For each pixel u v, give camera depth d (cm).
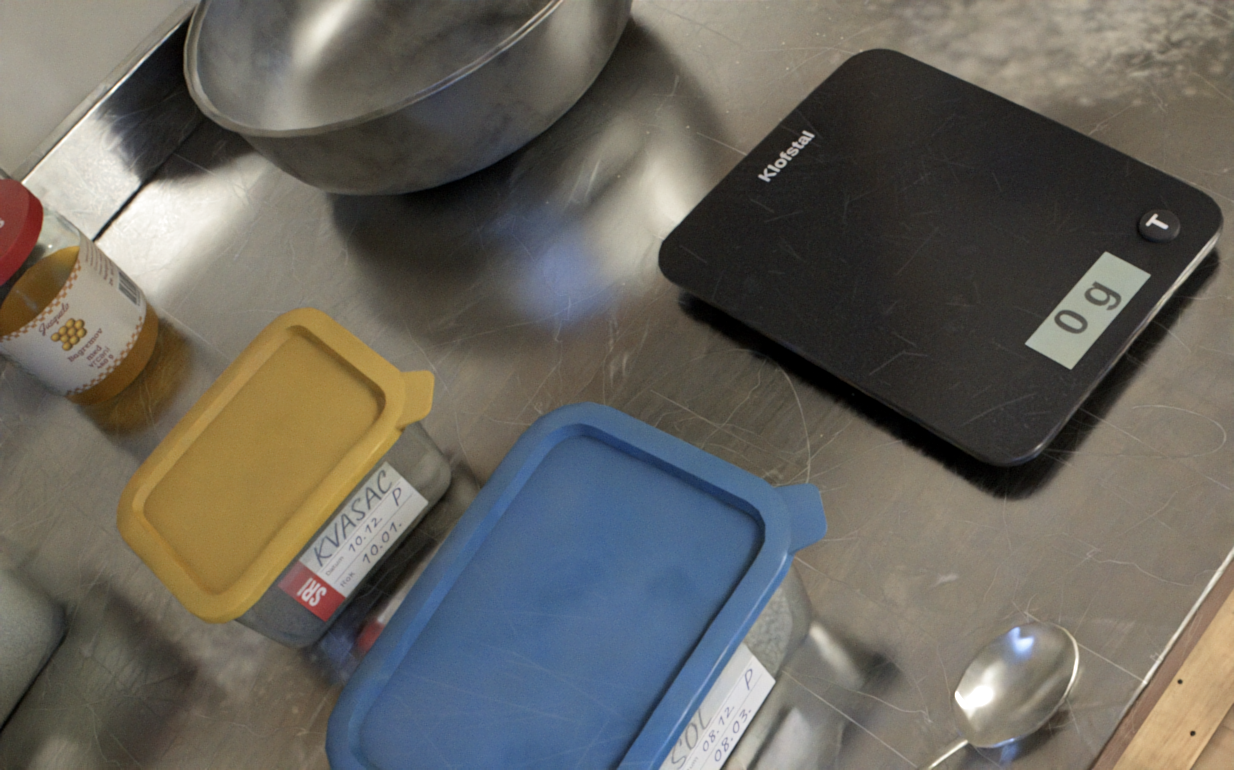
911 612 52.6
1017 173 56.9
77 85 58.7
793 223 56.8
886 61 59.6
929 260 55.7
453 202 61.1
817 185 57.4
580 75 57.7
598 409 47.4
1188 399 54.9
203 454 50.0
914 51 62.1
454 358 57.9
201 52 54.9
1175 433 54.4
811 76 61.9
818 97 59.1
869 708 51.5
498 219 60.4
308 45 62.4
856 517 54.0
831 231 56.5
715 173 60.3
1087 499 53.7
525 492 47.0
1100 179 56.6
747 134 61.0
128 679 54.0
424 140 54.2
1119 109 60.1
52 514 57.3
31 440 58.9
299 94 62.0
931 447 54.8
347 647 53.7
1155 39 61.5
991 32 62.2
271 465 49.5
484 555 46.3
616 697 44.3
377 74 64.0
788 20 63.4
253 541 48.4
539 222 60.1
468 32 64.7
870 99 58.9
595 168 61.0
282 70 61.3
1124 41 61.5
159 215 63.1
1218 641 133.1
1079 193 56.4
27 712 53.9
